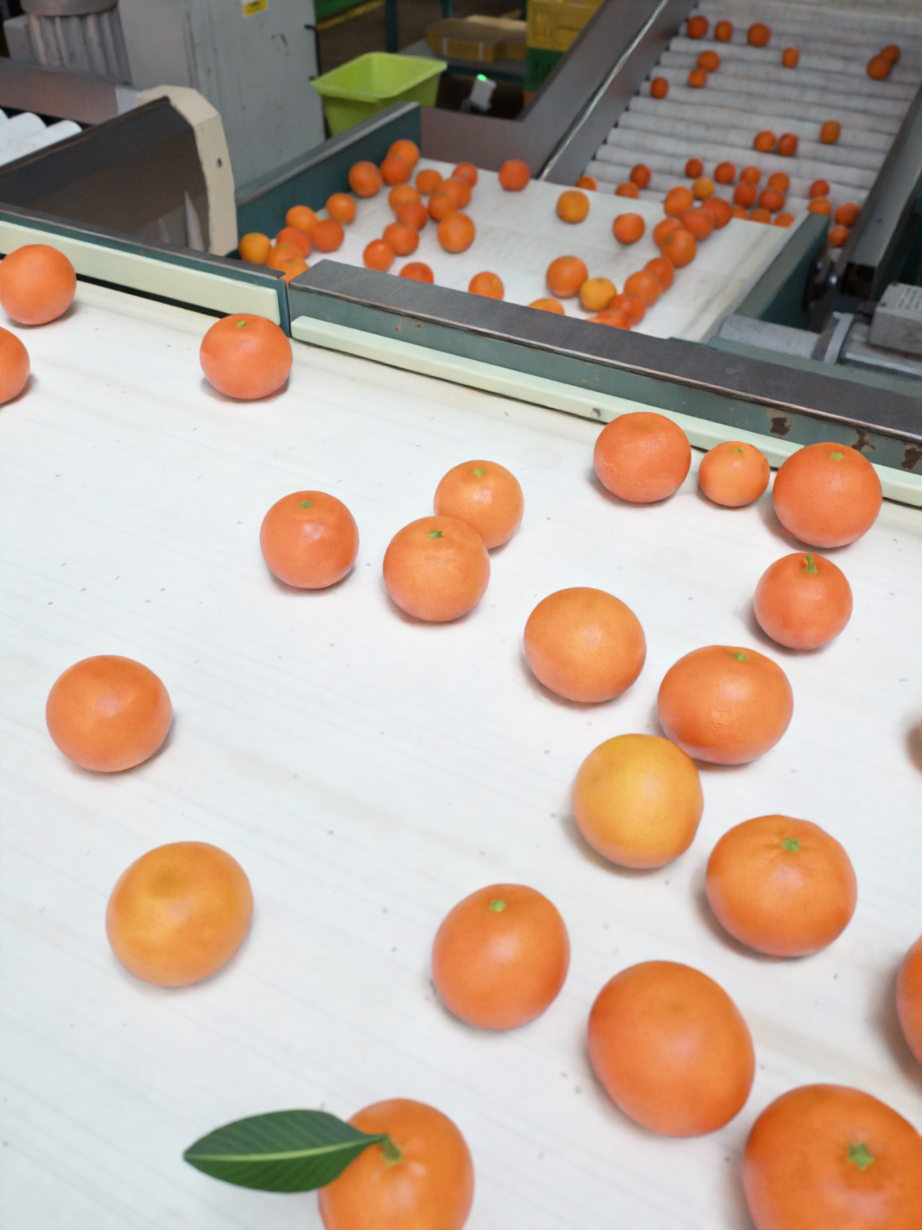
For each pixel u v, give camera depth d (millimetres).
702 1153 394
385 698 562
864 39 3138
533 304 1609
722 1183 387
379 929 462
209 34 2909
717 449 672
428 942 458
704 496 693
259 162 3246
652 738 474
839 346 1346
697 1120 374
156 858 431
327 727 547
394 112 2139
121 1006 437
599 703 559
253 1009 436
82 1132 400
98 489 699
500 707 557
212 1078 415
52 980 445
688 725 503
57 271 835
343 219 1913
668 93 3118
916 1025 395
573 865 486
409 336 805
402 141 2088
